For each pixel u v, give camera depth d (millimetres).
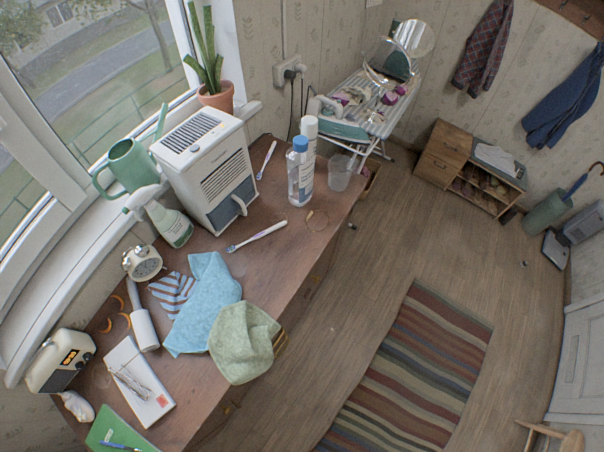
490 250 1621
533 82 1069
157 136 552
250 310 578
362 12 1065
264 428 1068
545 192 1528
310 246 683
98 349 505
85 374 463
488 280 1499
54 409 465
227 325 536
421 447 981
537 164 1435
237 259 660
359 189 788
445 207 1814
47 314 394
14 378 300
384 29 1424
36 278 435
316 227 714
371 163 1904
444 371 1206
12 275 361
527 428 936
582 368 888
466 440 973
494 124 1474
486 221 1756
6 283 347
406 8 1218
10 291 361
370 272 1541
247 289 618
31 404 375
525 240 1667
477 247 1634
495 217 1739
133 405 435
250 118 833
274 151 870
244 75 685
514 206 1641
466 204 1837
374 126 962
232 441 1019
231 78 713
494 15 892
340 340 1329
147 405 440
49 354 372
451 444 973
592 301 1063
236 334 523
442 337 1313
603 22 484
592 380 763
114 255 575
